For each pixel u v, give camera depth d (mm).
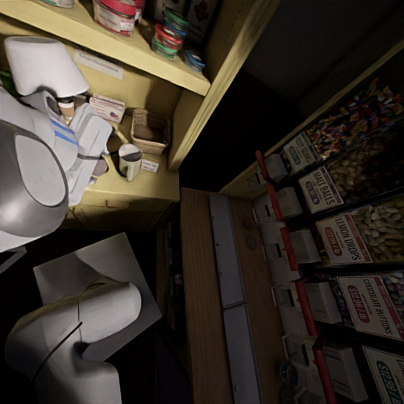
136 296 334
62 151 189
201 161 1307
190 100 572
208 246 720
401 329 232
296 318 658
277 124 943
